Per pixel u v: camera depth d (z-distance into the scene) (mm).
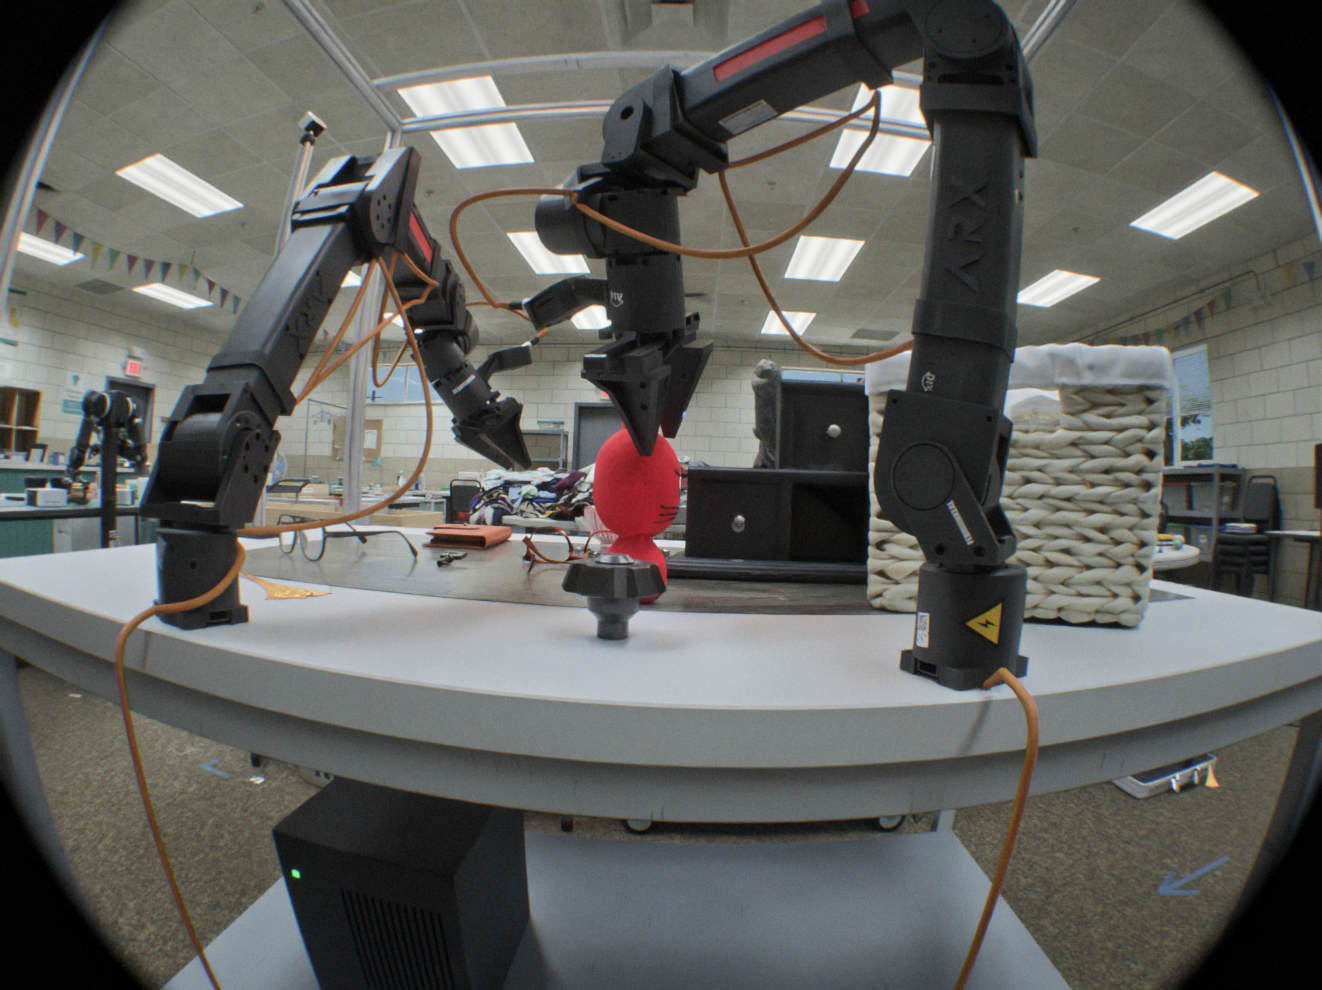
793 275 6176
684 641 409
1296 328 3041
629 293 467
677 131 420
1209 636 336
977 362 299
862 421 691
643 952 790
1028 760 236
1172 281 4540
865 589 633
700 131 427
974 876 933
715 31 2497
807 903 921
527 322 8497
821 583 675
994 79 284
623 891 967
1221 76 1693
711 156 444
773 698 293
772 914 894
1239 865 879
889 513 322
